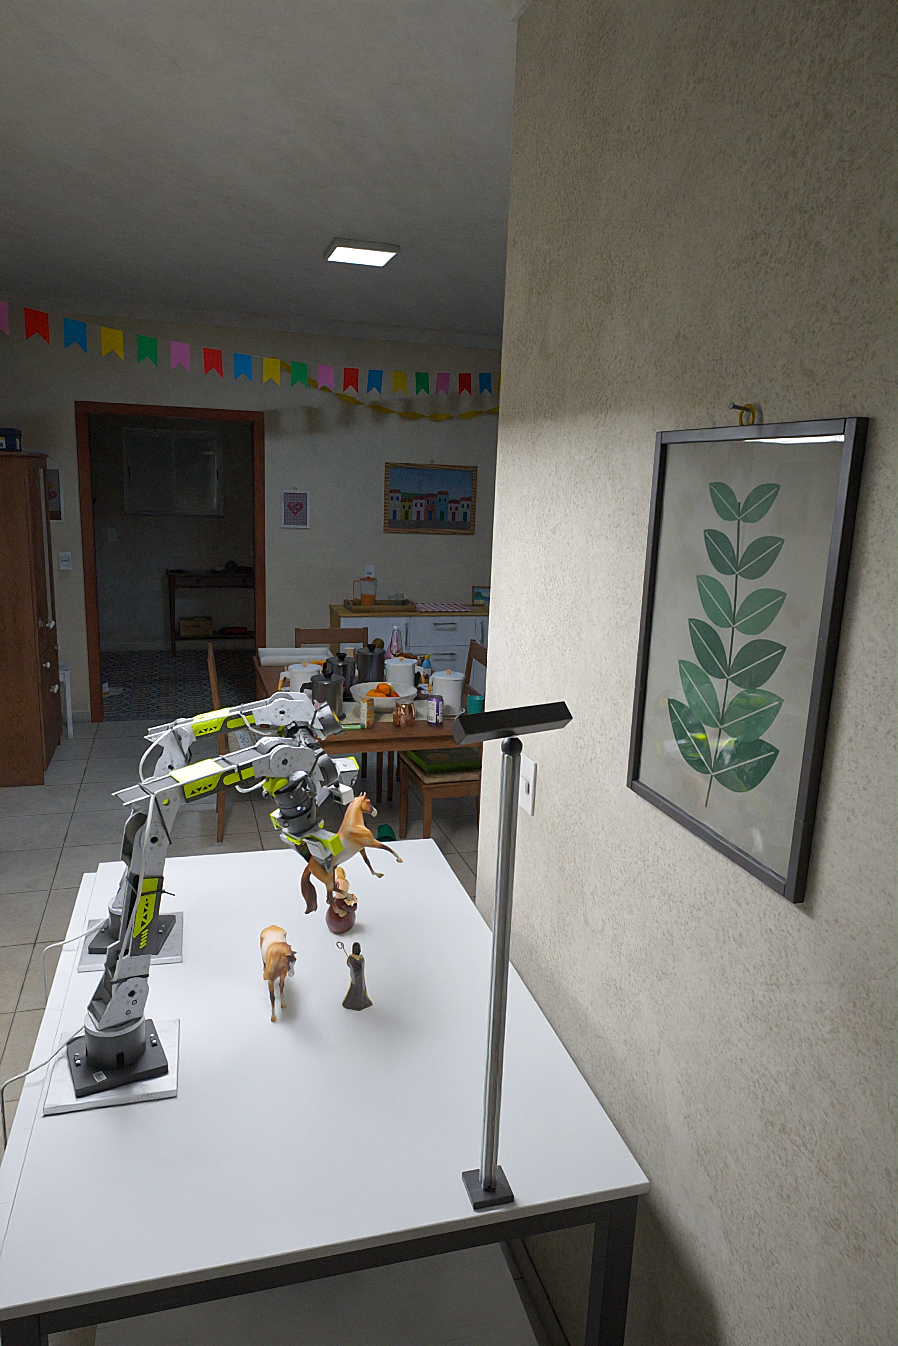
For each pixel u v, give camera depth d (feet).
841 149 3.179
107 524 27.182
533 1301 6.344
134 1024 4.755
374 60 7.326
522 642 6.257
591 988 5.343
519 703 6.345
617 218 4.768
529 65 5.847
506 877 3.780
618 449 4.830
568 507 5.464
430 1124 4.550
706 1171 4.201
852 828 3.220
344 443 20.553
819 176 3.289
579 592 5.349
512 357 6.285
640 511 4.622
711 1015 4.124
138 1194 4.041
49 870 12.810
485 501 21.853
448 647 20.861
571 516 5.426
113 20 6.836
